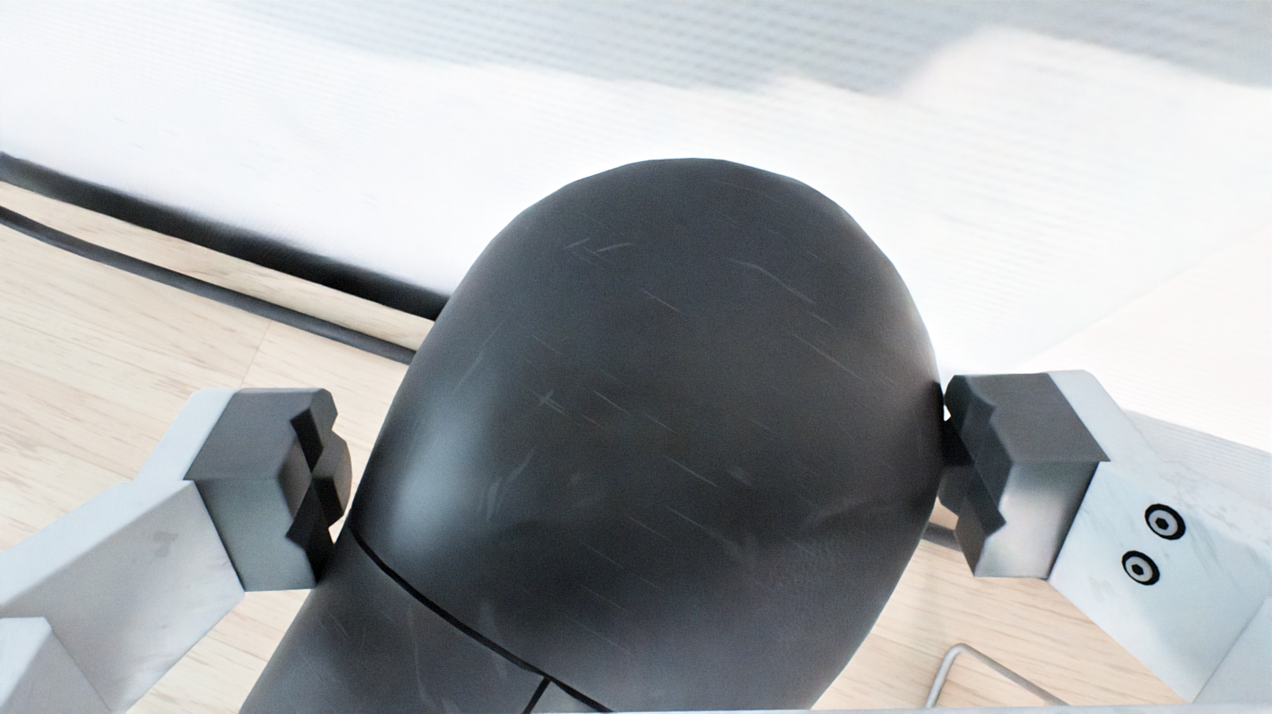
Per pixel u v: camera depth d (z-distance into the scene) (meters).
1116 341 0.170
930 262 0.165
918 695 0.274
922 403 0.089
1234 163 0.109
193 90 0.218
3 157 0.393
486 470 0.079
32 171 0.401
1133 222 0.129
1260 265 0.128
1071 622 0.276
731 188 0.089
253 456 0.084
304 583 0.091
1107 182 0.122
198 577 0.085
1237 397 0.175
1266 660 0.064
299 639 0.089
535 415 0.079
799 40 0.116
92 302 0.349
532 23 0.134
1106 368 0.184
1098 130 0.112
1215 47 0.092
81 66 0.231
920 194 0.143
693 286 0.082
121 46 0.206
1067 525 0.086
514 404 0.080
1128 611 0.082
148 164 0.309
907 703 0.274
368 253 0.322
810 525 0.082
